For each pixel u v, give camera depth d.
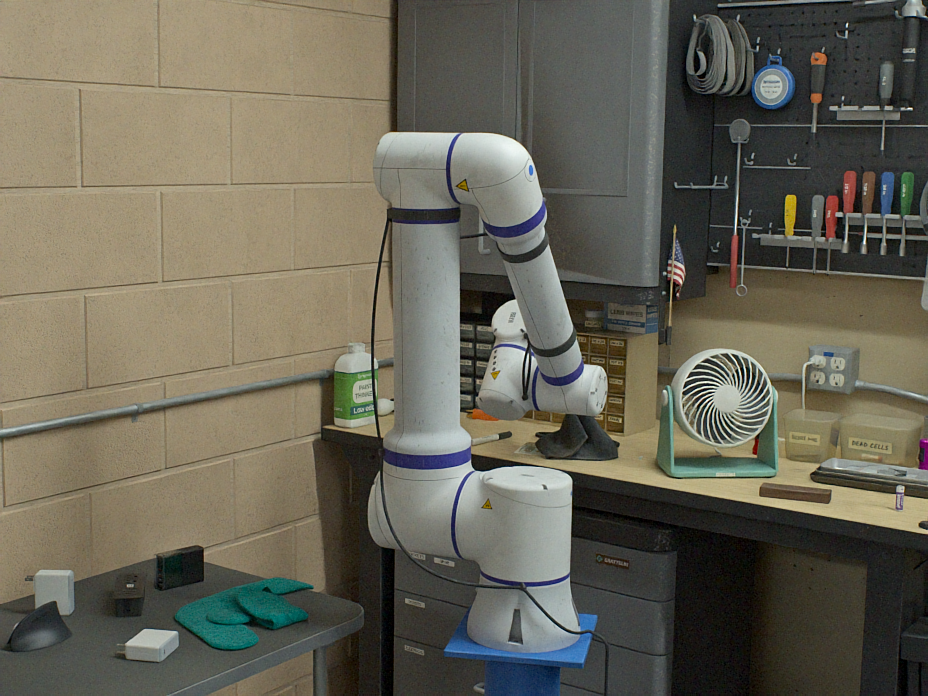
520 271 2.393
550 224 3.160
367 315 3.431
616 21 3.001
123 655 2.314
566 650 2.315
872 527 2.502
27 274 2.594
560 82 3.102
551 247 3.165
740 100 3.162
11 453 2.605
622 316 3.293
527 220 2.296
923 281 3.039
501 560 2.313
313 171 3.216
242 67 2.996
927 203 2.827
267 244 3.114
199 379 2.984
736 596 3.116
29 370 2.619
